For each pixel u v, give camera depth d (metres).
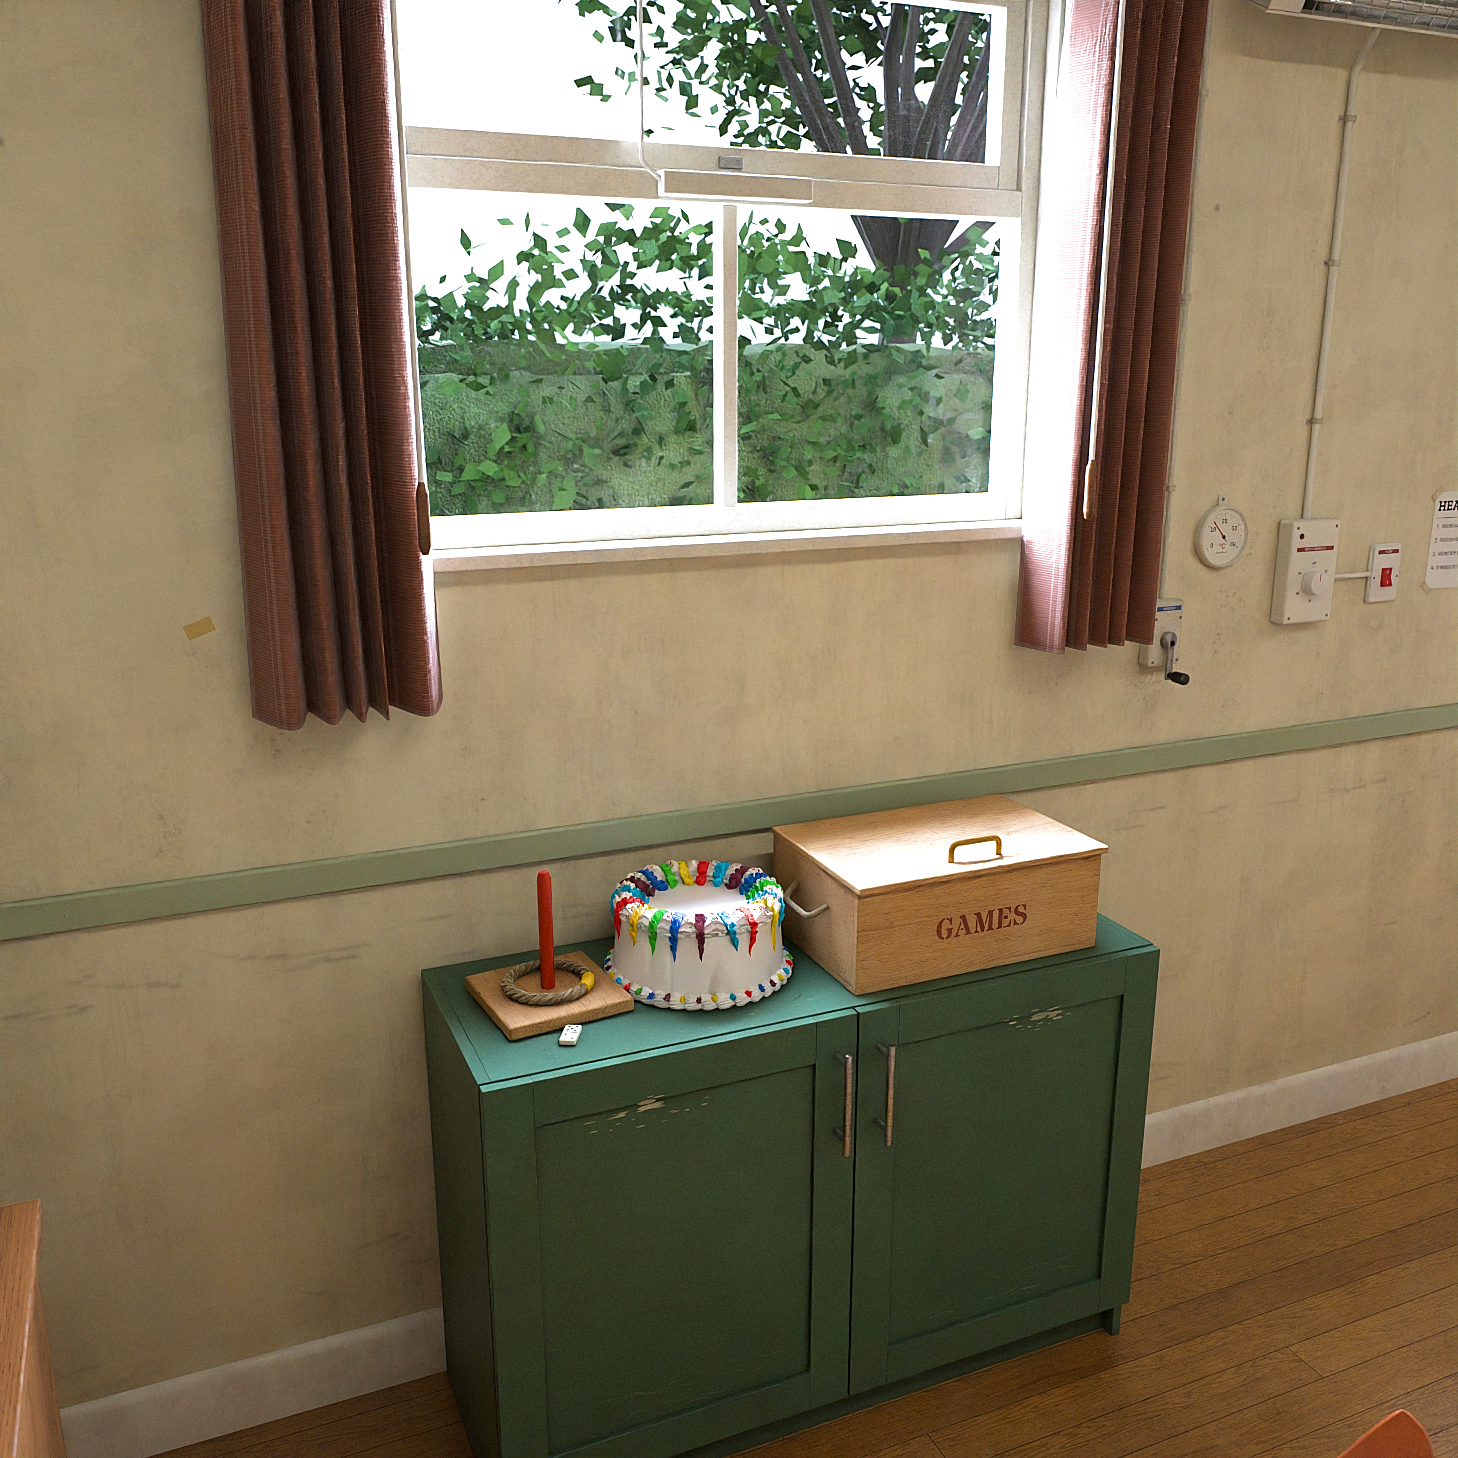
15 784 1.896
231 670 1.977
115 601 1.892
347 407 1.886
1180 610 2.630
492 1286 1.893
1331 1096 3.191
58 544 1.846
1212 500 2.640
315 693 1.951
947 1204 2.213
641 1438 2.062
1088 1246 2.372
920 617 2.433
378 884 2.125
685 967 2.035
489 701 2.146
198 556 1.922
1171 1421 2.271
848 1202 2.117
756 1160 2.035
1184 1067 2.988
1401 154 2.626
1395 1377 2.369
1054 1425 2.262
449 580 2.074
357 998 2.174
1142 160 2.223
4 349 1.767
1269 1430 2.251
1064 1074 2.250
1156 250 2.272
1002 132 2.323
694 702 2.292
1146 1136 2.968
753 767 2.368
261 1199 2.190
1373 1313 2.530
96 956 1.996
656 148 2.092
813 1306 2.138
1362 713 2.950
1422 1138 3.104
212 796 2.008
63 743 1.909
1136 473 2.372
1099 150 2.180
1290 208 2.549
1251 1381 2.360
